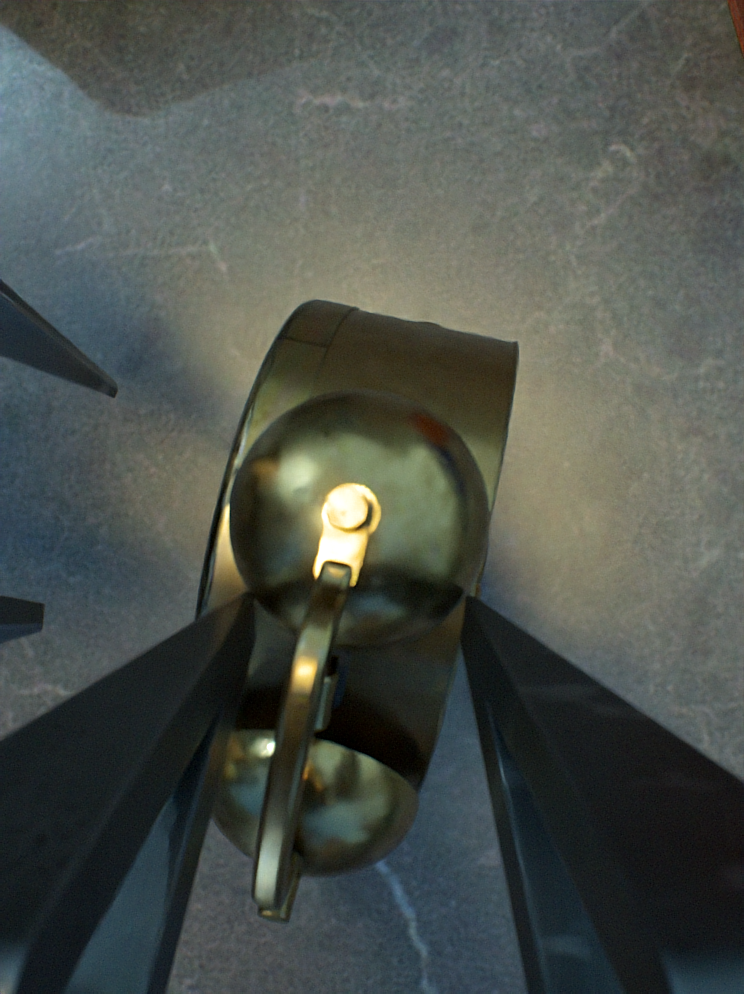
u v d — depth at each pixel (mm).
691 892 68
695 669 276
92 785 81
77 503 294
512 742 105
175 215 292
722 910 66
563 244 281
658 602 277
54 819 76
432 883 283
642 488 278
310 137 288
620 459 279
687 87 277
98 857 74
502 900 281
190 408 291
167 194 292
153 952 95
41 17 296
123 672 103
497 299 282
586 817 78
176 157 292
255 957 288
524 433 281
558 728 94
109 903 78
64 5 295
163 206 292
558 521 280
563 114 281
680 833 76
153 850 104
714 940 63
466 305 283
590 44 280
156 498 292
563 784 85
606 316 279
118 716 93
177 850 104
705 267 277
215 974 289
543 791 92
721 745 276
